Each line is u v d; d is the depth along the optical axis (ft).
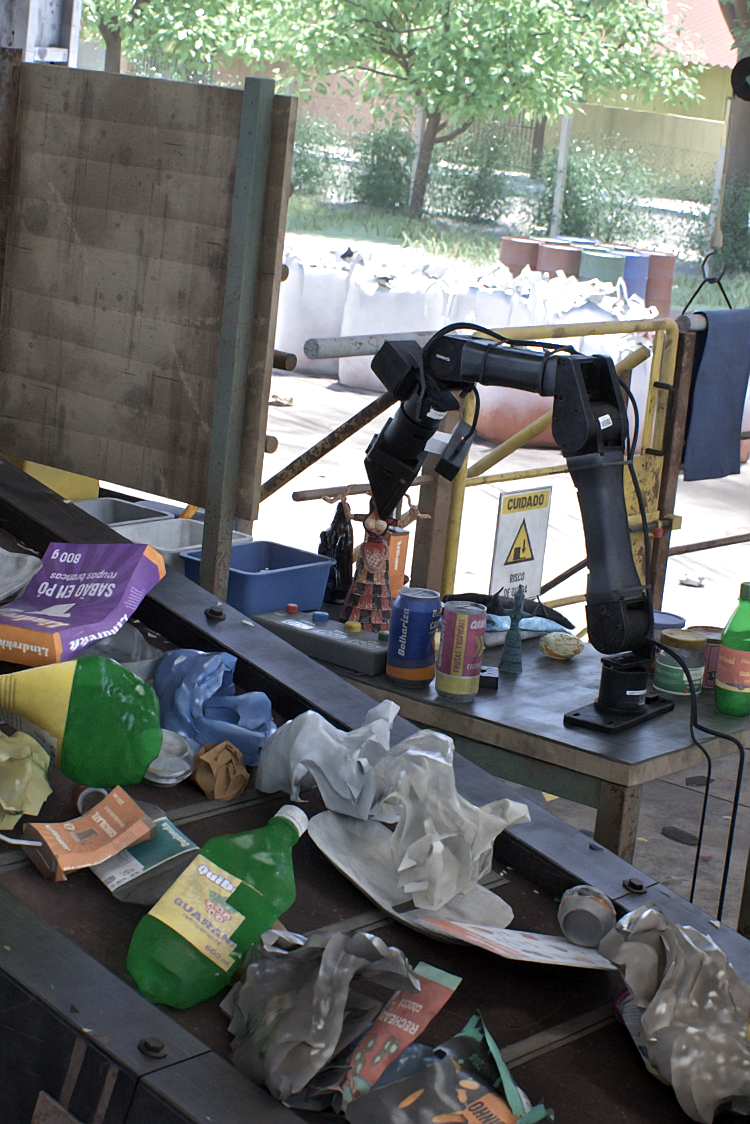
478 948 8.284
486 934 8.134
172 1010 7.414
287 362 11.861
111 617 9.101
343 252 88.747
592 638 11.152
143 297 12.060
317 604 12.479
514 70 133.268
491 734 10.943
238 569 12.611
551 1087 7.635
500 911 8.479
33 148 12.407
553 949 8.122
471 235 135.085
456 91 134.741
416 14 137.632
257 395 11.691
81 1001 7.099
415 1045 7.632
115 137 12.066
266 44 139.652
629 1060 7.911
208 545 11.838
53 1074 7.057
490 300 82.455
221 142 11.666
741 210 132.103
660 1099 7.750
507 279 85.558
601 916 8.277
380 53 143.329
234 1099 6.884
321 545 12.641
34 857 7.908
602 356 11.218
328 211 141.253
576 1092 7.650
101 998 7.144
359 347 17.244
